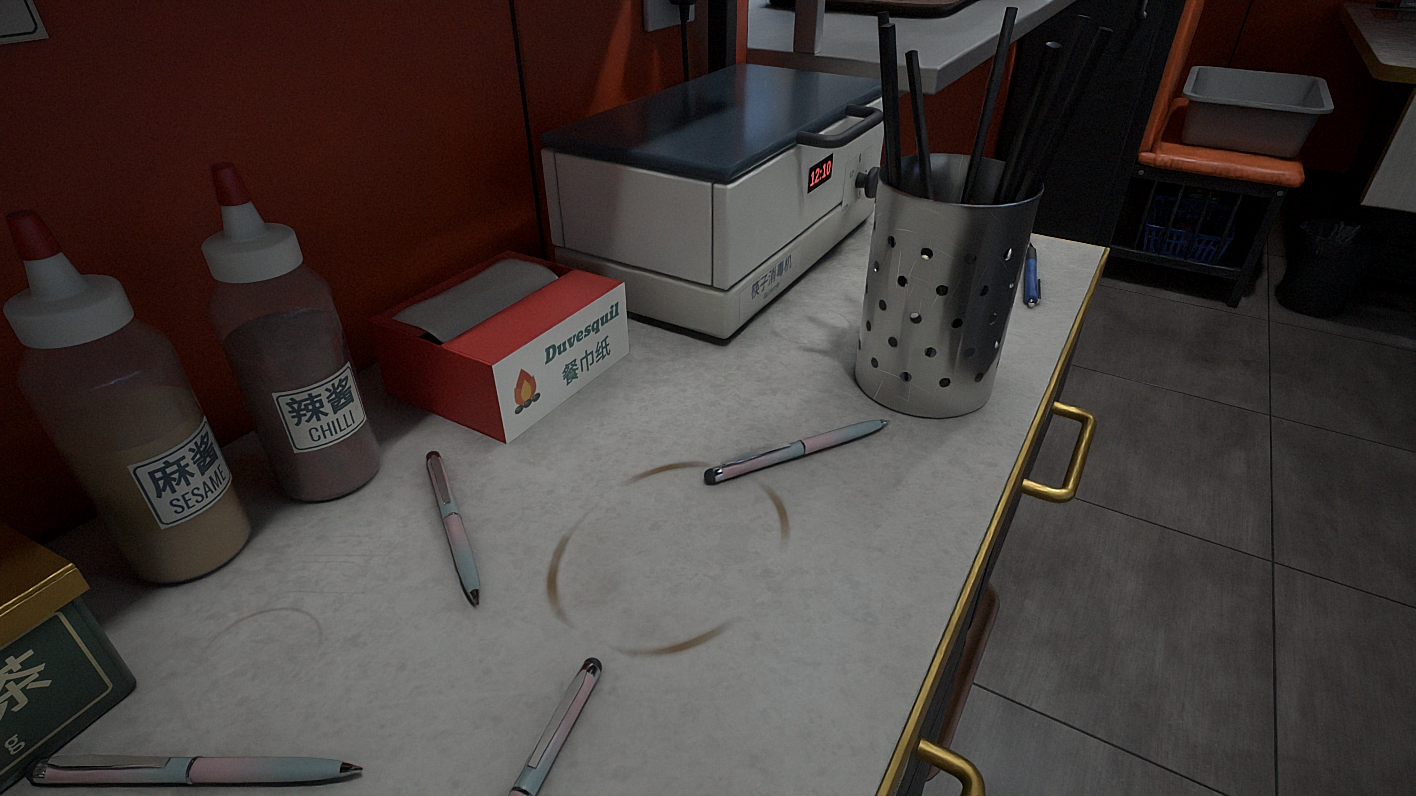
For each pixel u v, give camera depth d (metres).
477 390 0.487
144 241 0.438
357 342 0.582
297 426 0.419
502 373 0.477
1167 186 3.148
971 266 0.461
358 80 0.522
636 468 0.480
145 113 0.420
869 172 0.729
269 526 0.437
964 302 0.474
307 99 0.495
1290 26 3.170
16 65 0.369
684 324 0.610
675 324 0.617
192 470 0.378
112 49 0.399
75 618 0.316
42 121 0.383
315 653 0.366
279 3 0.464
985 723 1.271
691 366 0.580
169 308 0.460
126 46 0.404
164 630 0.377
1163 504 1.715
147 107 0.420
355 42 0.512
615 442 0.502
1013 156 0.421
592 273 0.575
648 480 0.471
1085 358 2.234
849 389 0.555
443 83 0.582
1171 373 2.167
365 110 0.533
